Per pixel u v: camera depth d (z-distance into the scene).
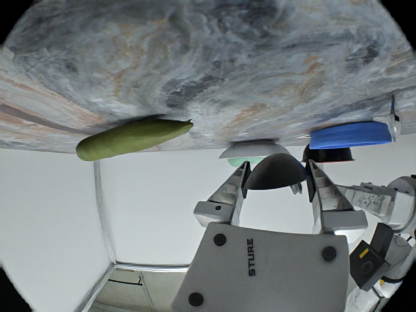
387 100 0.060
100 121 0.123
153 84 0.073
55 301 0.117
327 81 0.064
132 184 0.553
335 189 0.068
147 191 0.558
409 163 0.163
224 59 0.056
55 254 0.225
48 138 0.146
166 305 1.176
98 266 0.409
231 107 0.118
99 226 0.498
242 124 0.182
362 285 0.057
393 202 0.058
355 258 0.099
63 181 0.338
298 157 0.625
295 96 0.092
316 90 0.078
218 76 0.070
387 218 0.060
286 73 0.064
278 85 0.078
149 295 1.162
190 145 0.413
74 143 0.219
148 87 0.075
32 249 0.147
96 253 0.427
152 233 0.554
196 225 0.572
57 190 0.306
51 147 0.222
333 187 0.069
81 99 0.072
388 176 0.260
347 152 0.290
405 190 0.059
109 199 0.541
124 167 0.552
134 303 1.130
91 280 0.332
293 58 0.051
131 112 0.112
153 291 1.171
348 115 0.123
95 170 0.520
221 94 0.092
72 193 0.375
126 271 1.154
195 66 0.060
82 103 0.078
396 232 0.058
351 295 0.095
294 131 0.239
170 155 0.571
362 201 0.083
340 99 0.086
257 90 0.086
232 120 0.161
